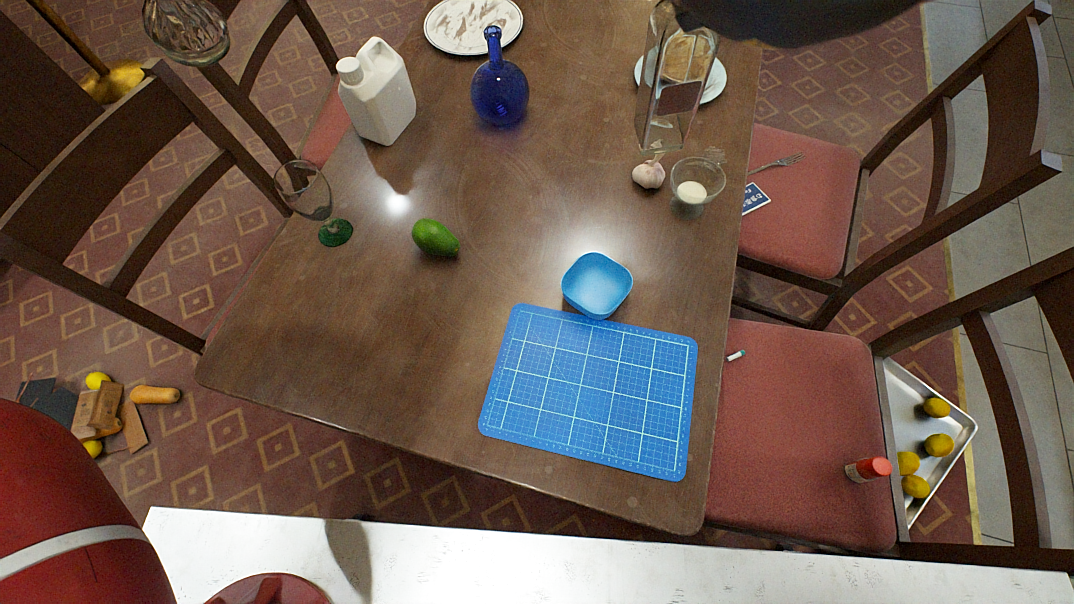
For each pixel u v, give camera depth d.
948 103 1.034
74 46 1.967
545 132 0.933
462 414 0.687
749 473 0.891
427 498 1.310
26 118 1.634
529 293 0.772
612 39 1.053
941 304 1.520
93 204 0.856
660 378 0.698
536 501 1.297
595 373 0.705
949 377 1.413
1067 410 1.358
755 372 0.977
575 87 0.988
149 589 0.299
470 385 0.706
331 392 0.708
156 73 0.881
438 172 0.895
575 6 1.111
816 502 0.865
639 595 0.557
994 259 1.587
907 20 2.156
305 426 1.412
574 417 0.676
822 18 0.138
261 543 0.595
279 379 0.720
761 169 1.210
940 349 1.452
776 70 2.036
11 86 1.577
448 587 0.567
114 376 1.504
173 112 0.933
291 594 0.560
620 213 0.838
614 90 0.980
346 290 0.786
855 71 2.017
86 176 0.834
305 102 2.046
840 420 0.929
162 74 0.890
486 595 0.562
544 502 1.295
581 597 0.558
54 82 1.685
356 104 0.843
